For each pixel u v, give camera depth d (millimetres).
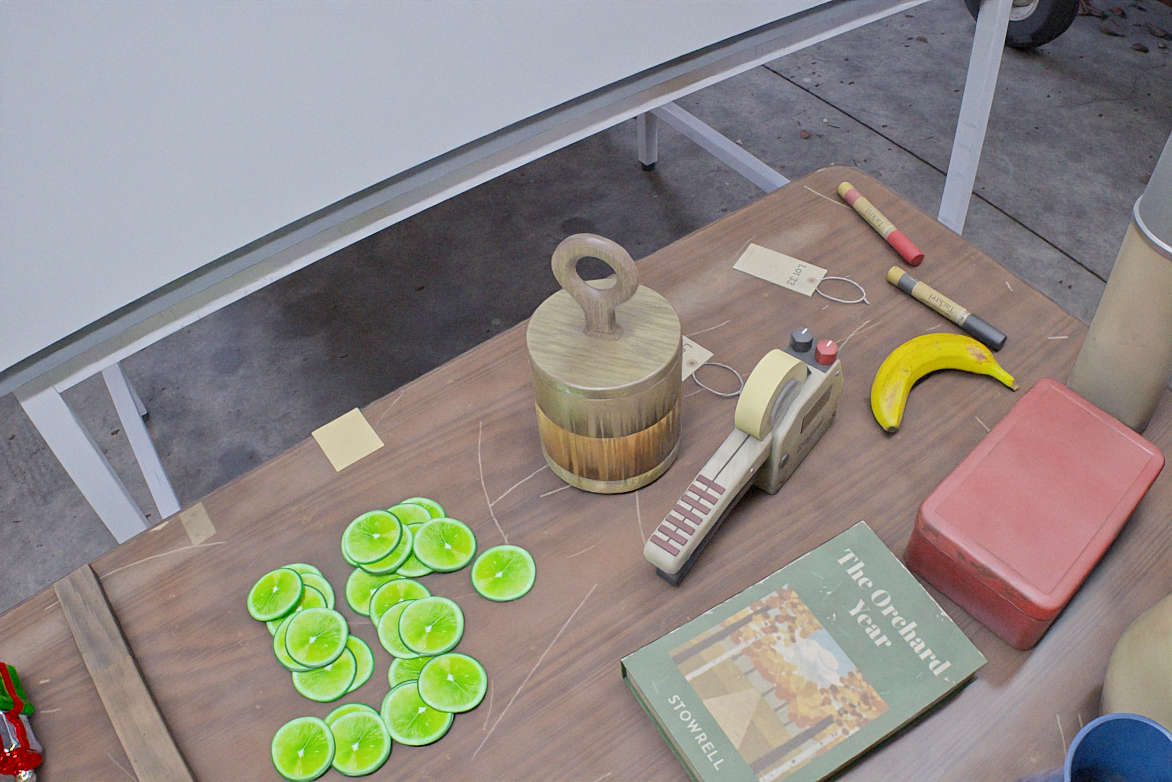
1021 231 2144
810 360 775
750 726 640
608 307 720
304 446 862
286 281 2145
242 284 828
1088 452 728
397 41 756
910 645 672
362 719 681
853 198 1036
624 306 766
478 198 2303
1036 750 637
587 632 728
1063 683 670
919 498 792
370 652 721
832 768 615
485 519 801
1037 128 2428
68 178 651
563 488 819
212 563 781
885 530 773
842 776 640
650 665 675
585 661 712
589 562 769
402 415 881
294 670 708
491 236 2205
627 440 757
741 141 2411
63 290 702
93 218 684
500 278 2108
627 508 802
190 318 814
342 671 709
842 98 2535
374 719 680
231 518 812
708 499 718
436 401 890
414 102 803
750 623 693
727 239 1020
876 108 2498
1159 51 2732
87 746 669
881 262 987
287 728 678
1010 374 877
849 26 1099
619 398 719
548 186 2320
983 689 674
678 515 717
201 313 819
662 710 652
